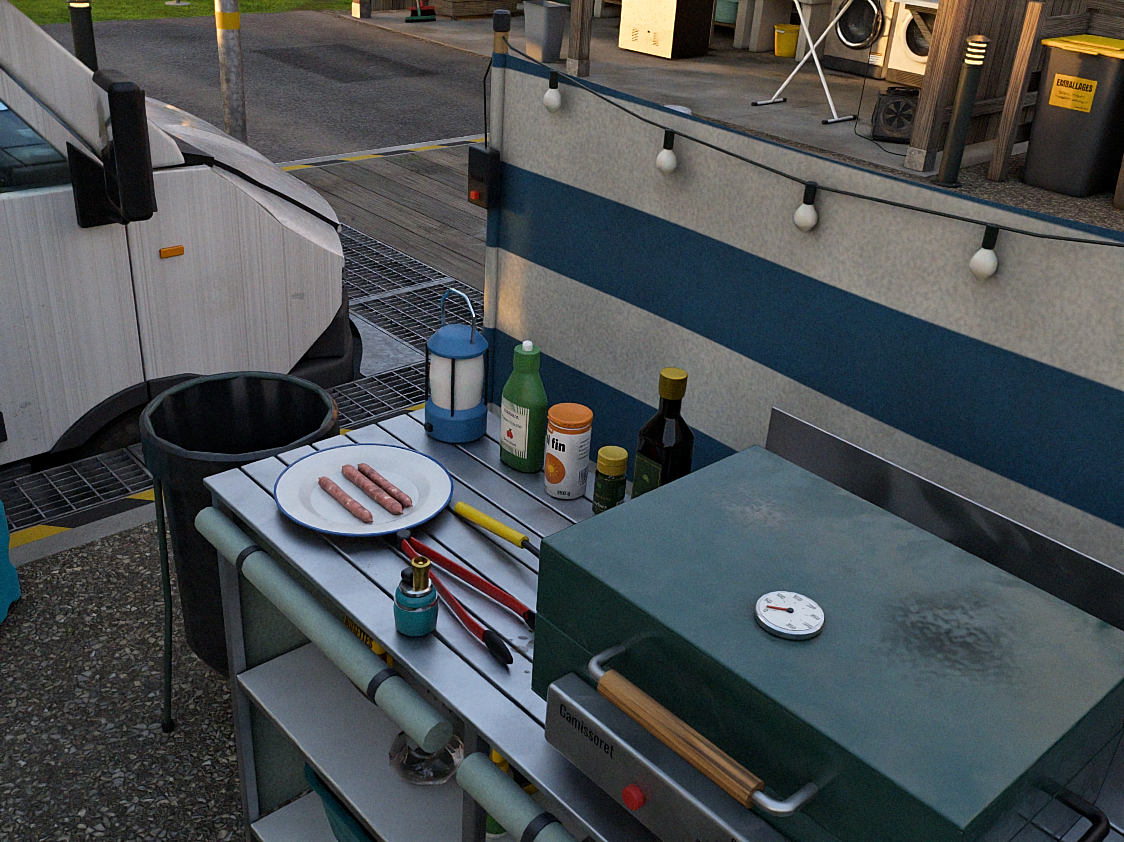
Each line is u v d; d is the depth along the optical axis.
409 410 3.574
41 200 2.882
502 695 1.251
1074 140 6.303
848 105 8.328
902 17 9.017
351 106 7.330
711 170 1.731
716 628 0.978
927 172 6.685
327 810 1.860
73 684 2.372
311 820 1.937
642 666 1.020
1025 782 0.859
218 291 3.325
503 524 1.500
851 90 8.867
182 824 2.062
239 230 3.293
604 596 1.034
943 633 0.991
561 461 1.596
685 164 1.771
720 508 1.156
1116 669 0.961
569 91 1.924
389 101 7.529
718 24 10.491
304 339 3.598
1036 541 1.172
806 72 9.467
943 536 1.257
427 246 4.982
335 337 3.700
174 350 3.303
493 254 2.188
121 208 2.758
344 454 1.671
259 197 3.314
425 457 1.672
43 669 2.407
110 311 3.125
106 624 2.552
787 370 1.724
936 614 1.016
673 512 1.143
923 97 6.557
